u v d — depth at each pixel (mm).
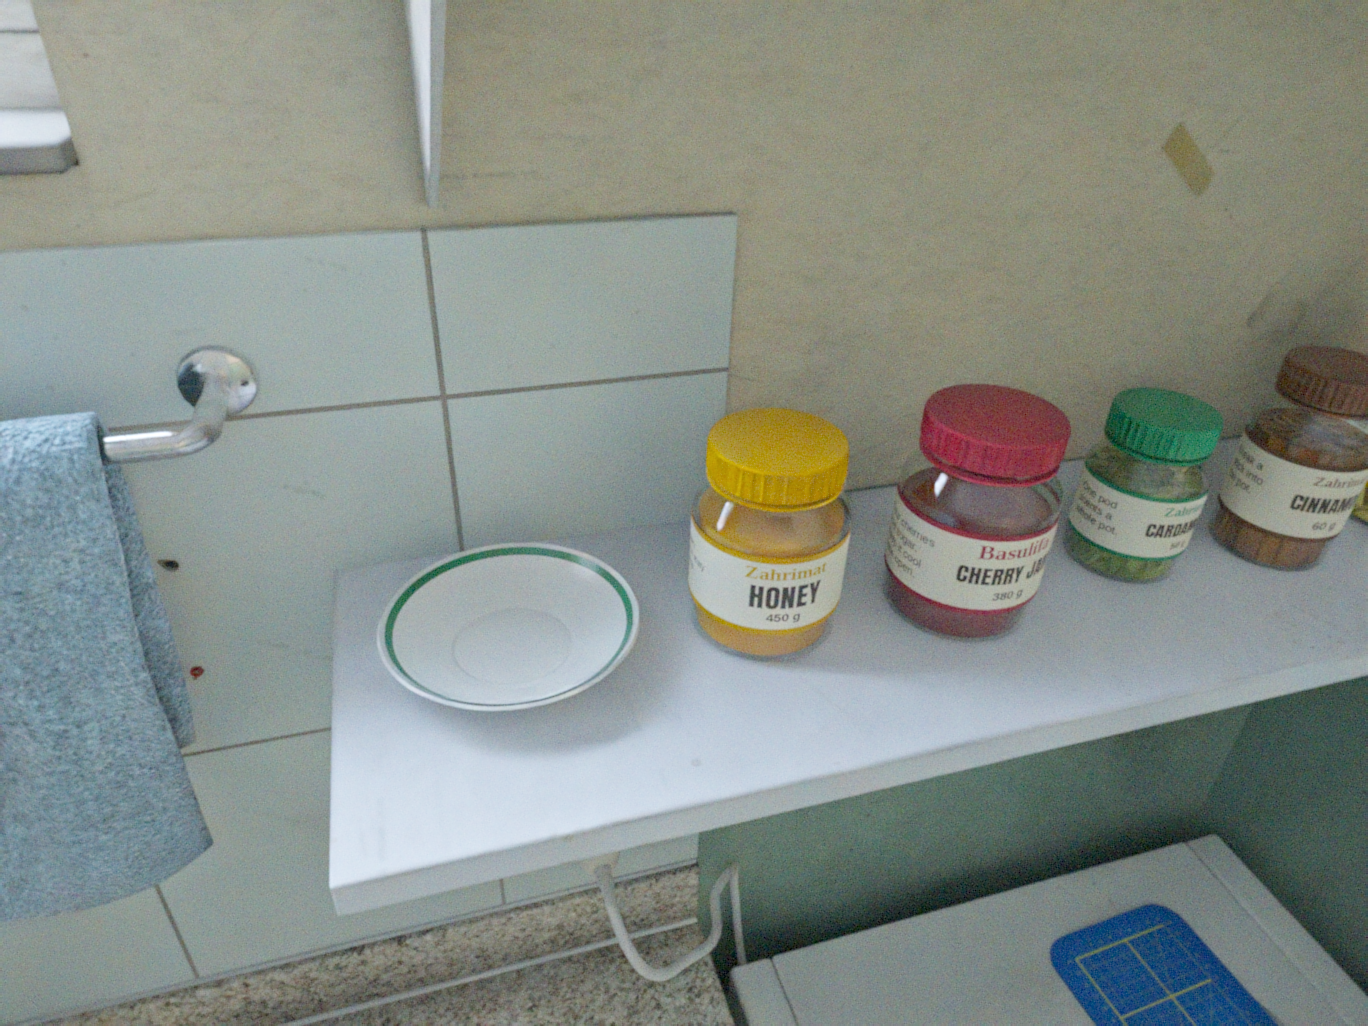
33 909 433
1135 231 522
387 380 432
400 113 382
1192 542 525
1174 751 841
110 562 360
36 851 419
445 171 399
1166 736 823
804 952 747
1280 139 518
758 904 774
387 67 372
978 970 739
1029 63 450
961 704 410
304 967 621
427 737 384
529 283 427
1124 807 869
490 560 458
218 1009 617
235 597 469
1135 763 832
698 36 400
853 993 720
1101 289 537
